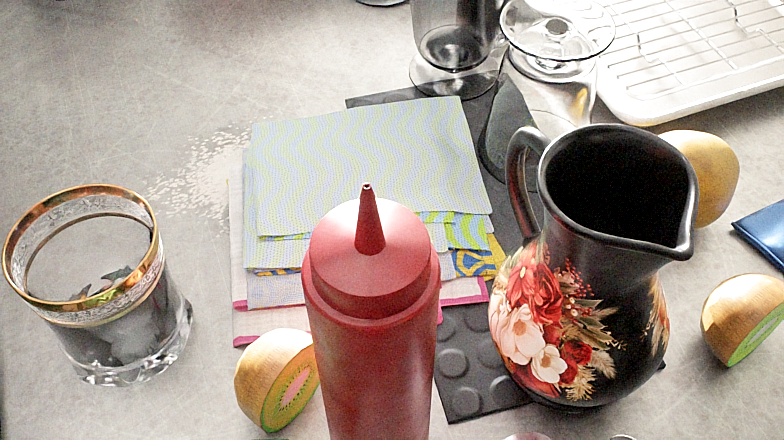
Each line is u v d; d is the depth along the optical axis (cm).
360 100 58.9
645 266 32.7
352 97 59.7
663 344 39.2
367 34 64.6
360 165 52.4
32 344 46.2
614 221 39.0
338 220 29.2
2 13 66.9
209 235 51.3
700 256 49.8
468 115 57.7
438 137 54.4
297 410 42.8
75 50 63.6
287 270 48.0
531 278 38.0
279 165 52.8
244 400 39.5
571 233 32.6
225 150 56.2
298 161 53.0
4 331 46.8
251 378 39.2
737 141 56.3
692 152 47.2
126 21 66.0
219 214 52.4
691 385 44.1
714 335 42.6
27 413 43.4
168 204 53.0
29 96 60.1
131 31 65.1
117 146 56.6
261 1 67.6
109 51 63.5
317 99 59.6
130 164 55.5
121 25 65.7
